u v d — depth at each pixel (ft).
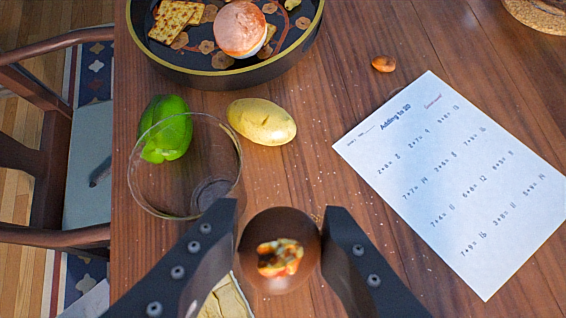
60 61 5.108
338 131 1.544
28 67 5.097
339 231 0.417
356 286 0.373
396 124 1.527
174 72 1.593
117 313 0.299
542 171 1.407
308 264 0.434
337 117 1.574
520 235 1.303
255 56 1.726
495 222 1.329
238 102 1.449
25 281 3.818
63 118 2.820
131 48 1.819
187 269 0.348
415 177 1.424
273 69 1.606
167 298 0.317
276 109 1.385
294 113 1.596
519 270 1.264
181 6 1.854
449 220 1.346
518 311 1.210
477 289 1.243
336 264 0.411
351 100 1.607
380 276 0.361
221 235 0.394
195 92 1.678
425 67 1.658
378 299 0.336
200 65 1.724
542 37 1.690
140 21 1.823
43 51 2.322
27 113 4.755
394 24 1.780
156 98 1.438
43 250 3.950
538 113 1.522
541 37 1.691
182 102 1.442
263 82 1.662
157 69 1.704
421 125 1.518
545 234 1.299
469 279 1.258
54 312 3.649
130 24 1.696
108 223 1.803
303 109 1.602
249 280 0.443
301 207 1.410
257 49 1.622
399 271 1.287
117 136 1.601
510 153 1.446
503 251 1.285
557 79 1.588
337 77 1.665
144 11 1.879
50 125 2.688
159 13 1.873
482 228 1.324
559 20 1.682
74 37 2.341
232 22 1.543
